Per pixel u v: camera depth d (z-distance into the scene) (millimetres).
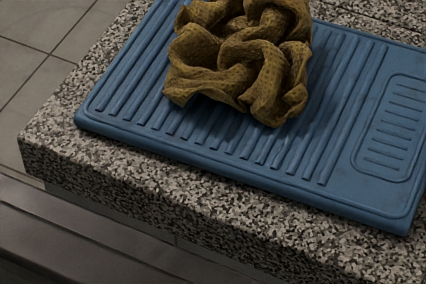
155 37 906
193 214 800
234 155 811
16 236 633
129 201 835
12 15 2126
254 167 803
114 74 874
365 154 811
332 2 960
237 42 840
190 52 853
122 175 818
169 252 654
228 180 814
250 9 868
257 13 877
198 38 849
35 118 861
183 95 821
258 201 799
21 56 2042
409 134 825
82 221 672
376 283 749
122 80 868
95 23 2108
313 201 785
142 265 617
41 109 869
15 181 695
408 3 958
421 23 939
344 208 777
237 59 850
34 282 629
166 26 915
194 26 852
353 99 852
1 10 2137
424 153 811
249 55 842
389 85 863
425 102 849
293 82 835
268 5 874
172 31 909
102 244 629
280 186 792
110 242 660
